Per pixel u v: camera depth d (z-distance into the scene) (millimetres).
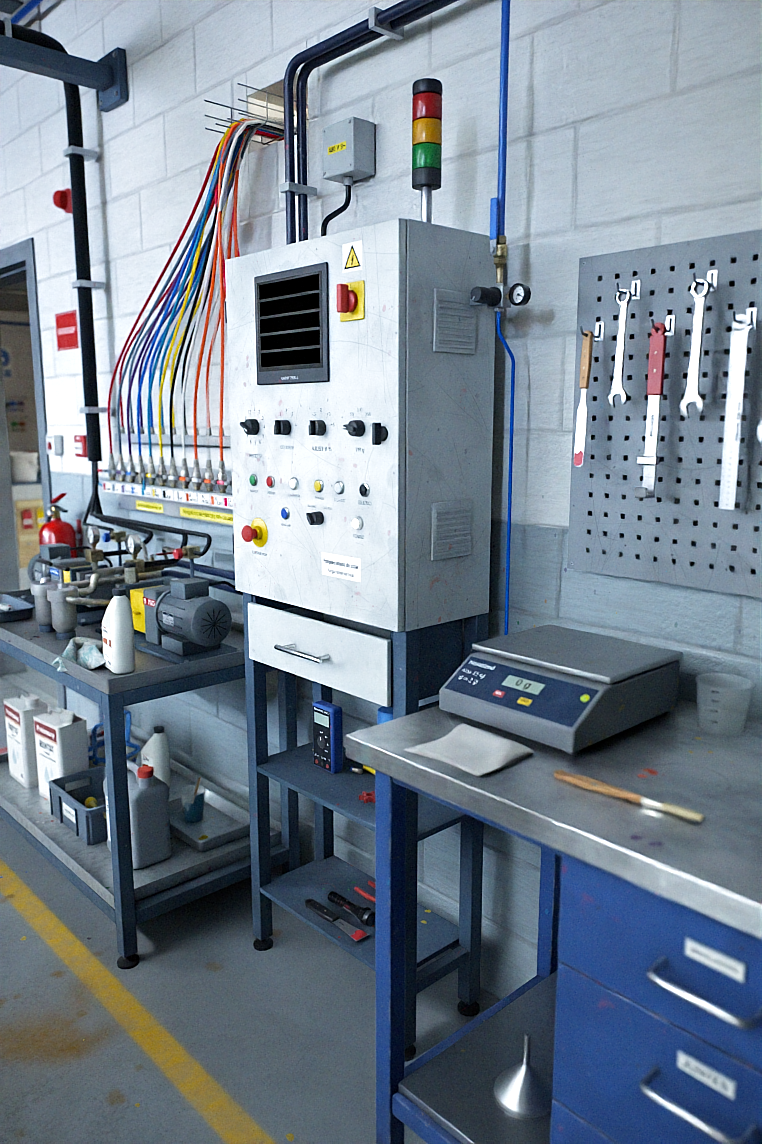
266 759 2275
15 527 5041
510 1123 1494
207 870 2465
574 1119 1239
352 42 2022
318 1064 1940
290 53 2289
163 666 2349
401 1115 1566
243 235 2543
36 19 3336
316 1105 1824
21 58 2718
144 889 2332
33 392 7884
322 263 1770
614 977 1155
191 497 2743
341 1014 2102
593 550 1757
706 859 1052
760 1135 1026
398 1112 1571
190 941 2396
